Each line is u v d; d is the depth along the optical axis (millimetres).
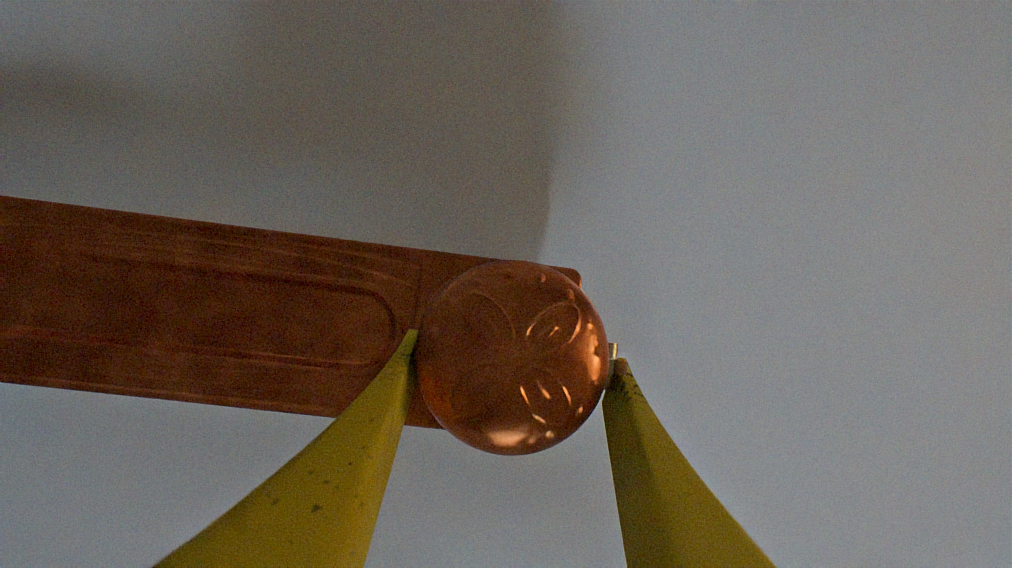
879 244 300
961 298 302
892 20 289
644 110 294
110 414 313
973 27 289
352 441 122
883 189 297
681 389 308
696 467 312
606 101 294
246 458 315
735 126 295
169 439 314
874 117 293
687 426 310
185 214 302
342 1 291
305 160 299
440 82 294
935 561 316
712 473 313
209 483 316
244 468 315
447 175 299
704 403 309
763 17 289
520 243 302
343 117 296
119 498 318
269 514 103
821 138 295
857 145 295
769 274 302
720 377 307
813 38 290
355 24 292
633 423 142
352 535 104
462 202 300
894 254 300
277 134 298
